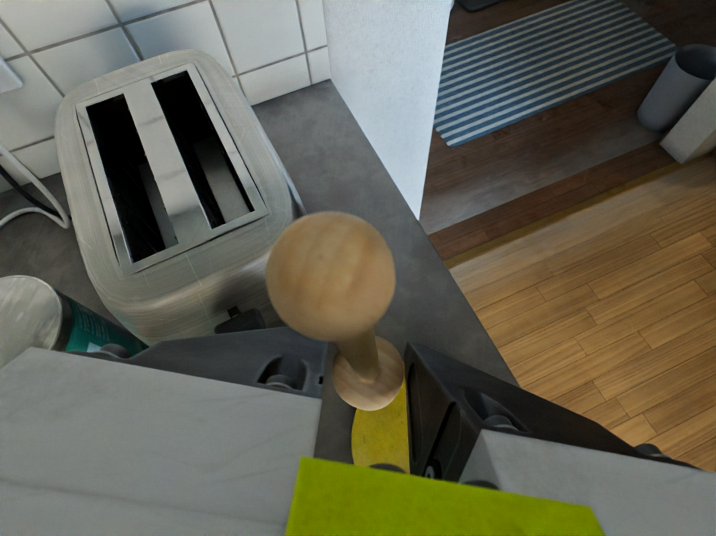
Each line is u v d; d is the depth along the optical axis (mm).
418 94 731
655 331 1349
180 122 393
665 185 1591
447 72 1910
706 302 1383
